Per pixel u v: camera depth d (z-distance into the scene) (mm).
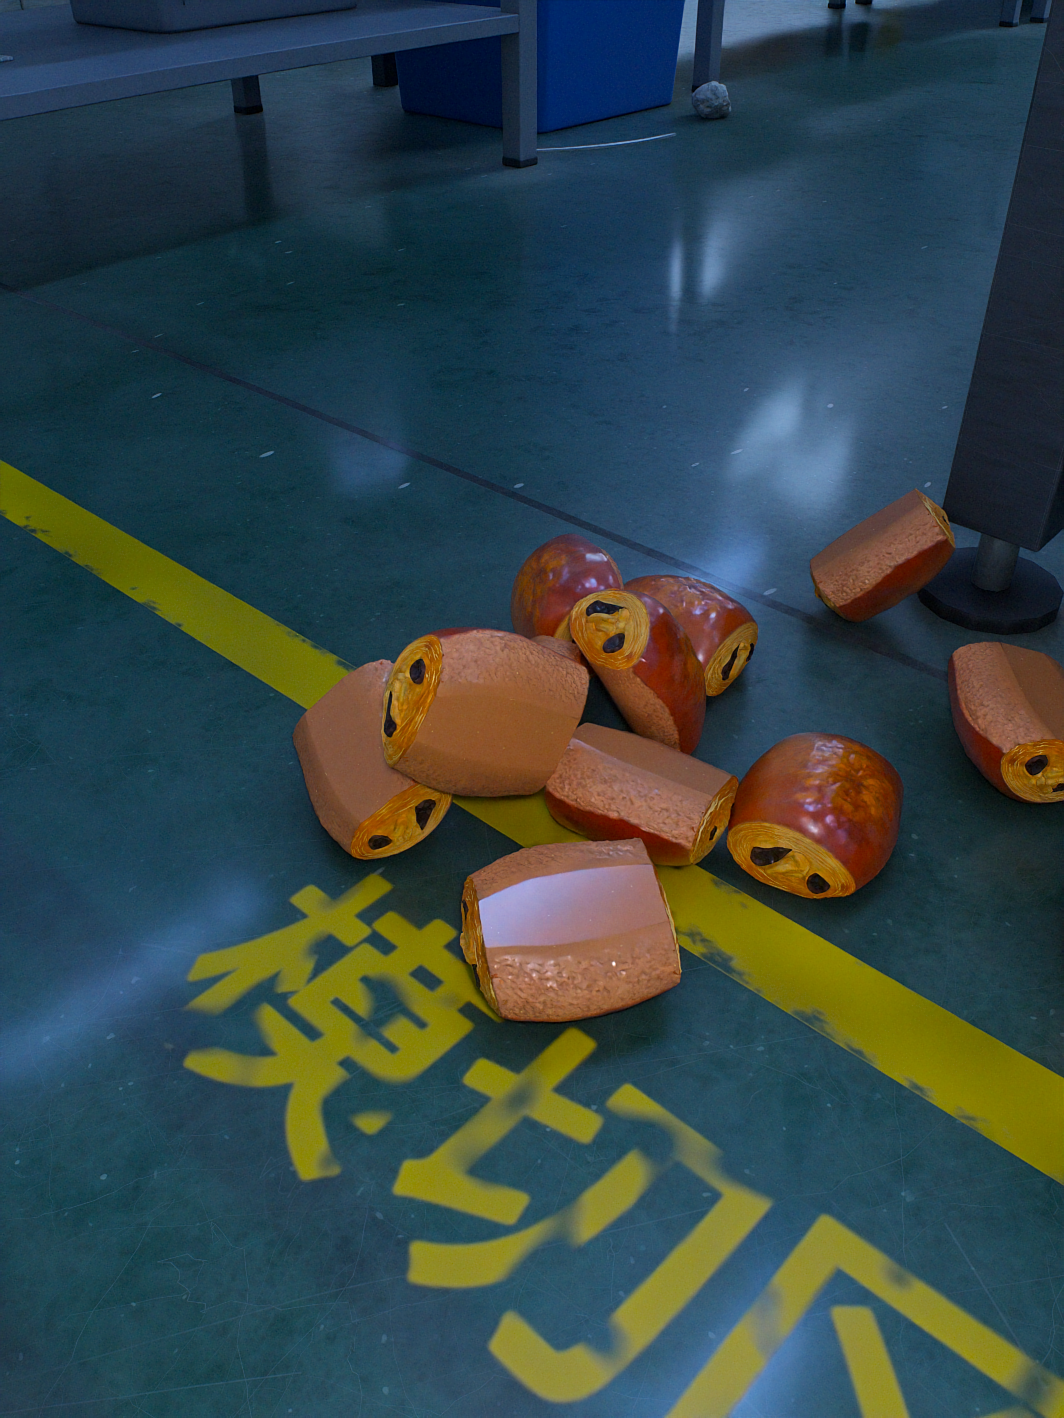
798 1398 404
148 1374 412
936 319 1280
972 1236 451
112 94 1322
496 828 637
